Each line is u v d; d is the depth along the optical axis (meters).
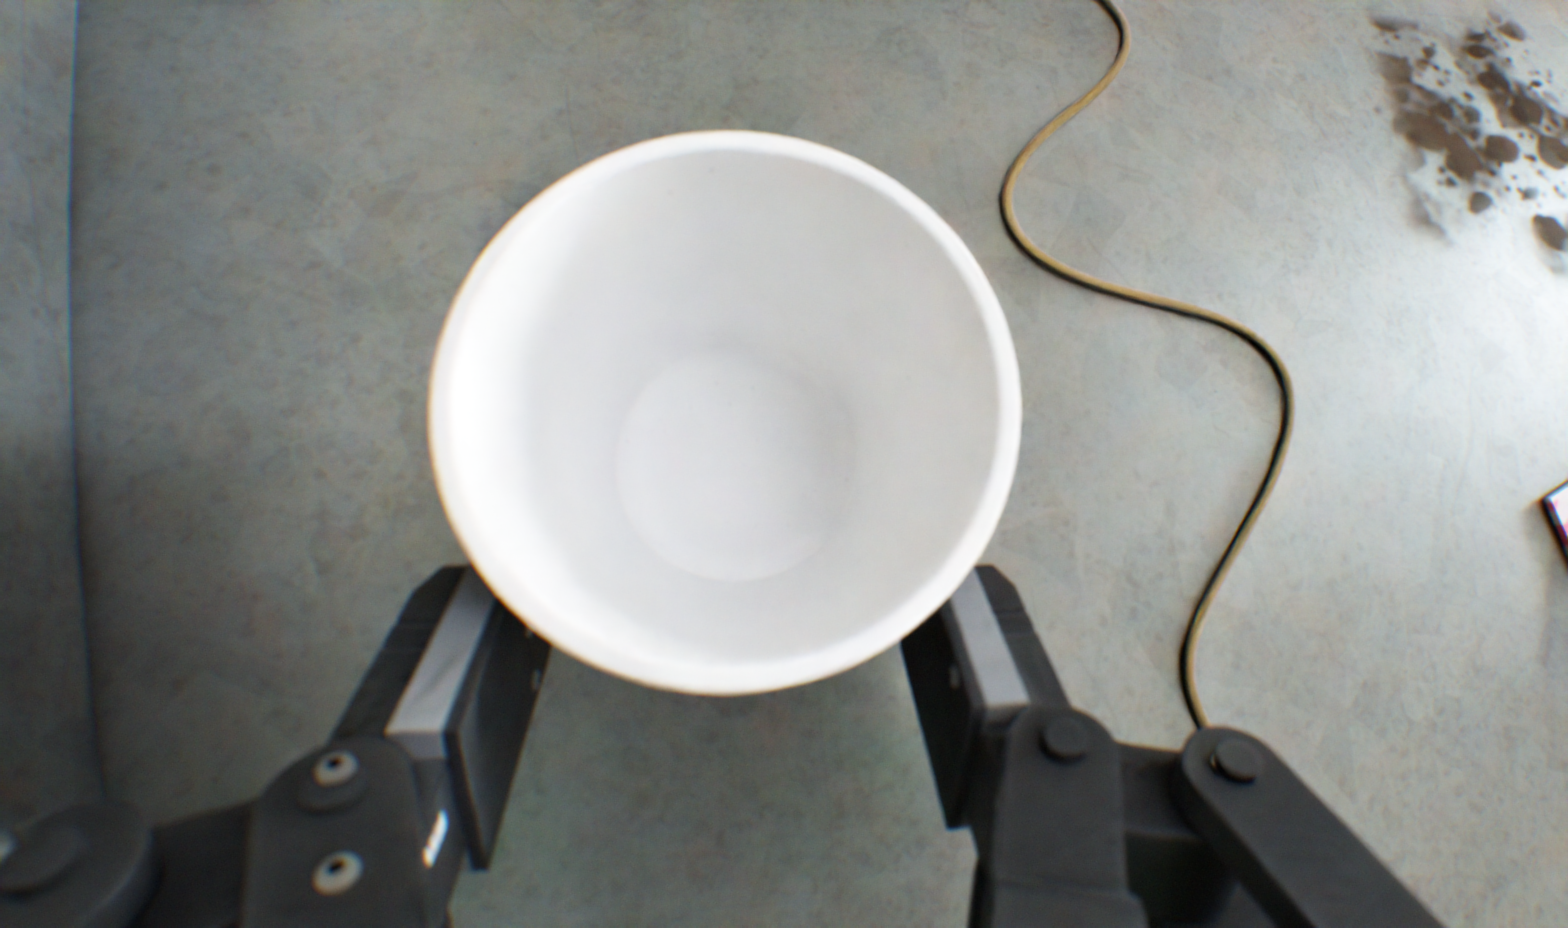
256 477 0.118
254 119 0.135
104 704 0.100
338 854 0.053
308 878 0.051
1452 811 0.167
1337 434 0.192
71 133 0.123
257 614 0.111
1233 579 0.169
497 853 0.112
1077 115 0.199
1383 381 0.203
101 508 0.108
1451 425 0.206
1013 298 0.175
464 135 0.148
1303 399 0.192
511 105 0.153
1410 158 0.238
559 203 0.090
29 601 0.092
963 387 0.109
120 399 0.114
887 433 0.132
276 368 0.124
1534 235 0.247
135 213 0.123
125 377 0.115
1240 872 0.070
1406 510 0.191
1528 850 0.170
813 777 0.131
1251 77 0.225
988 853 0.081
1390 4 0.264
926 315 0.114
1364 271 0.214
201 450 0.116
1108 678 0.153
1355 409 0.196
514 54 0.157
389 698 0.072
